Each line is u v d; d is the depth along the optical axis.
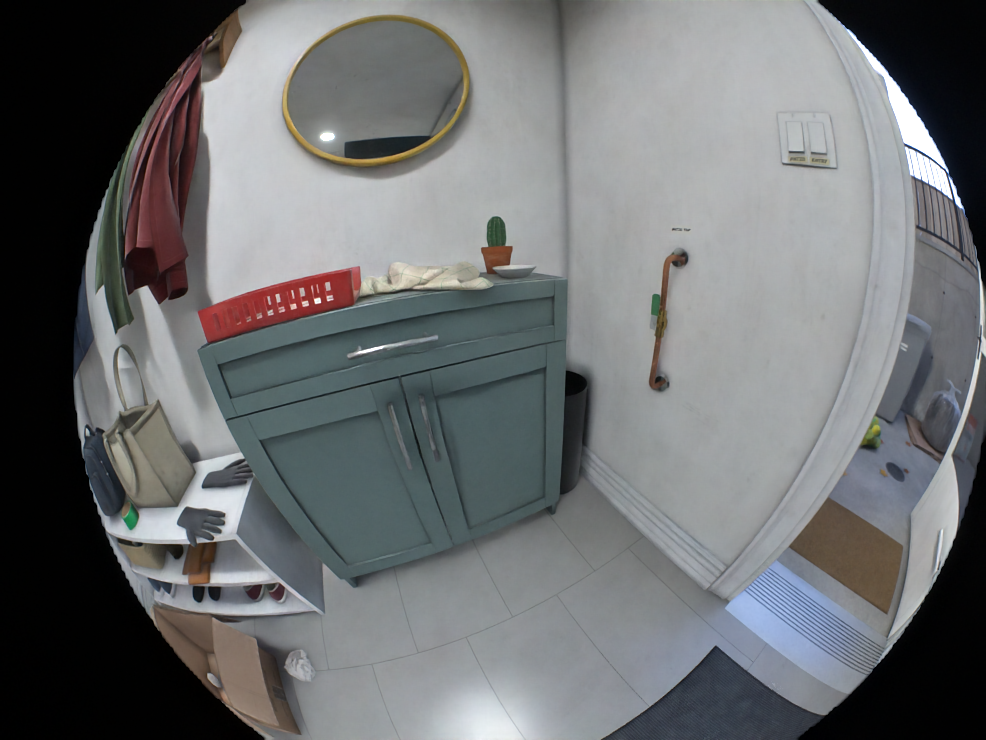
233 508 0.389
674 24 0.310
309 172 0.492
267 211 0.468
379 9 0.320
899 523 0.403
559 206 0.896
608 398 0.959
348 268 0.599
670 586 0.661
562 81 0.703
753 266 0.442
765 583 0.559
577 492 1.084
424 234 0.722
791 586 0.504
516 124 0.711
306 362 0.413
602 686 0.406
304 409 0.426
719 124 0.384
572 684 0.422
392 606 0.609
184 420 0.447
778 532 0.434
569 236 0.942
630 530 0.890
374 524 0.594
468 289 0.510
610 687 0.400
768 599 0.502
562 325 0.666
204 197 0.331
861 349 0.268
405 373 0.515
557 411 0.760
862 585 0.322
